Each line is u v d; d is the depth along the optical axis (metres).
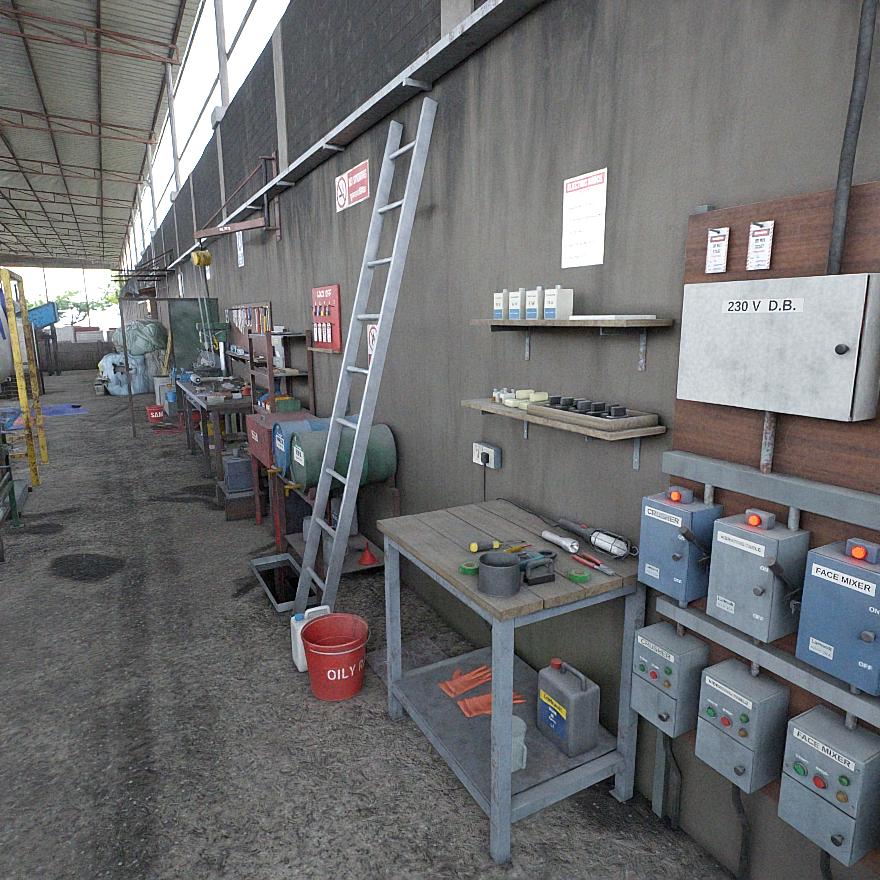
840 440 1.375
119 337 13.356
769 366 1.395
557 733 2.067
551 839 1.931
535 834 1.950
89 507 5.399
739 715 1.535
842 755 1.315
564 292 2.033
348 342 3.232
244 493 5.066
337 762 2.274
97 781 2.191
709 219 1.609
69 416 10.527
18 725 2.498
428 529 2.281
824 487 1.377
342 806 2.069
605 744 2.097
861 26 1.237
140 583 3.833
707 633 1.697
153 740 2.402
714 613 1.570
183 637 3.178
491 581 1.721
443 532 2.251
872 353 1.255
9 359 6.149
